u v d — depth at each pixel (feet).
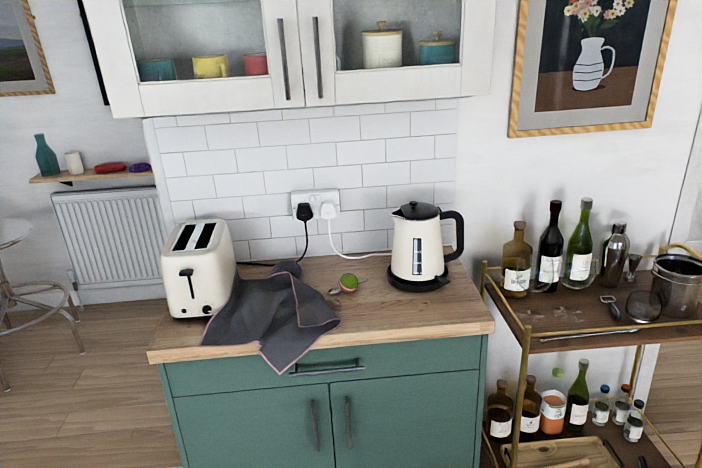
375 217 5.450
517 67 4.887
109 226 9.668
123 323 9.930
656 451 6.079
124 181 9.624
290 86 3.892
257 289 4.715
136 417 7.681
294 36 3.748
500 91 5.028
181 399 4.600
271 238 5.457
